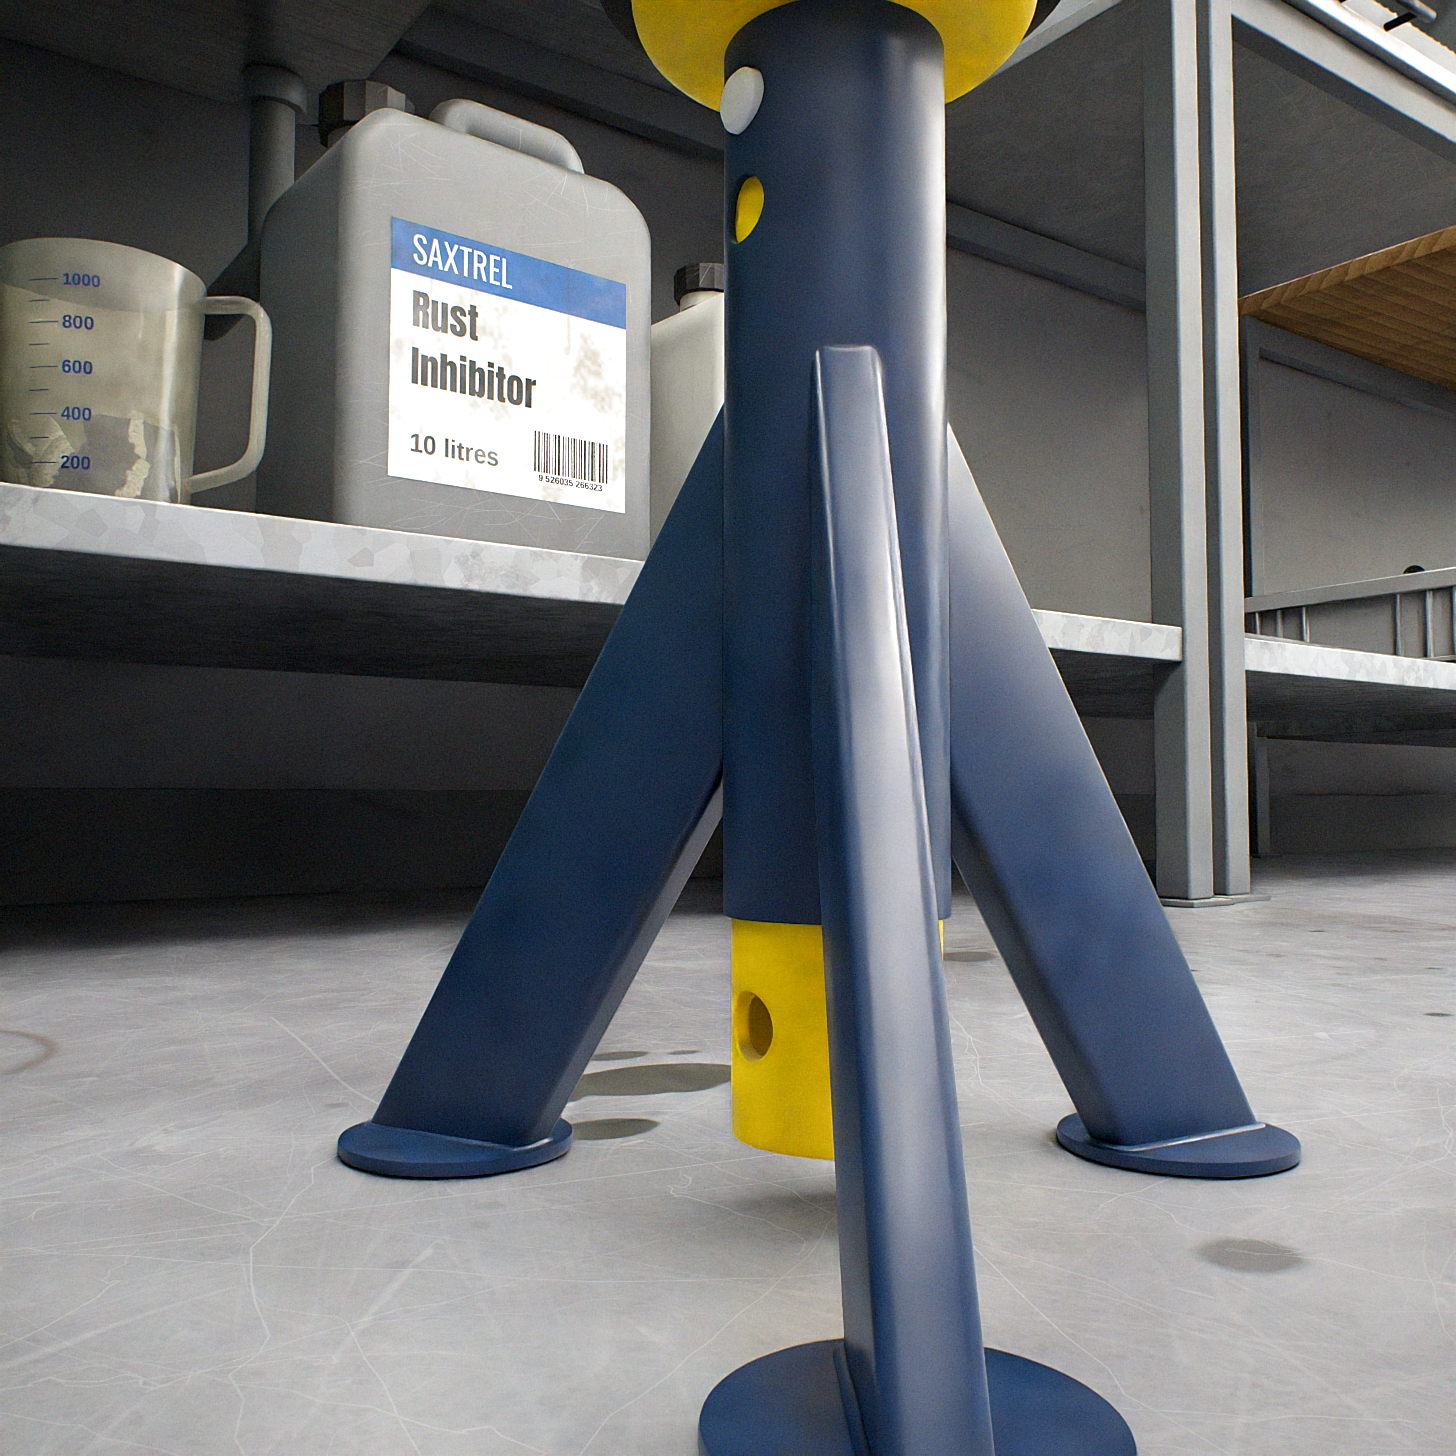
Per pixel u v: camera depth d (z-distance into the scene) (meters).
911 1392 0.169
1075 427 1.977
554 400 0.916
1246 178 1.700
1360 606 1.651
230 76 1.085
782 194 0.285
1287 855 2.187
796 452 0.281
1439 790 2.549
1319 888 1.373
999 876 0.314
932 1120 0.188
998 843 0.314
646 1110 0.390
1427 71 1.457
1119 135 1.590
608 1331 0.228
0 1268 0.259
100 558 0.665
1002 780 0.315
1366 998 0.613
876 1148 0.186
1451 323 2.188
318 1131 0.365
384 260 0.842
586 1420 0.196
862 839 0.214
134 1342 0.223
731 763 0.291
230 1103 0.399
